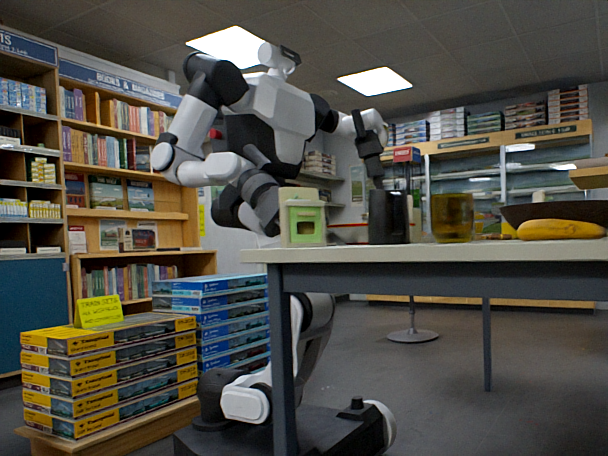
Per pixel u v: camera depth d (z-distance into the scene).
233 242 5.104
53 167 2.750
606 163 0.996
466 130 4.916
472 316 4.445
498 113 4.658
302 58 3.730
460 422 1.883
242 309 2.217
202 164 1.115
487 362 2.235
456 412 1.993
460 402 2.114
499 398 2.151
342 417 1.504
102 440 1.580
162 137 1.174
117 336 1.660
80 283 2.823
